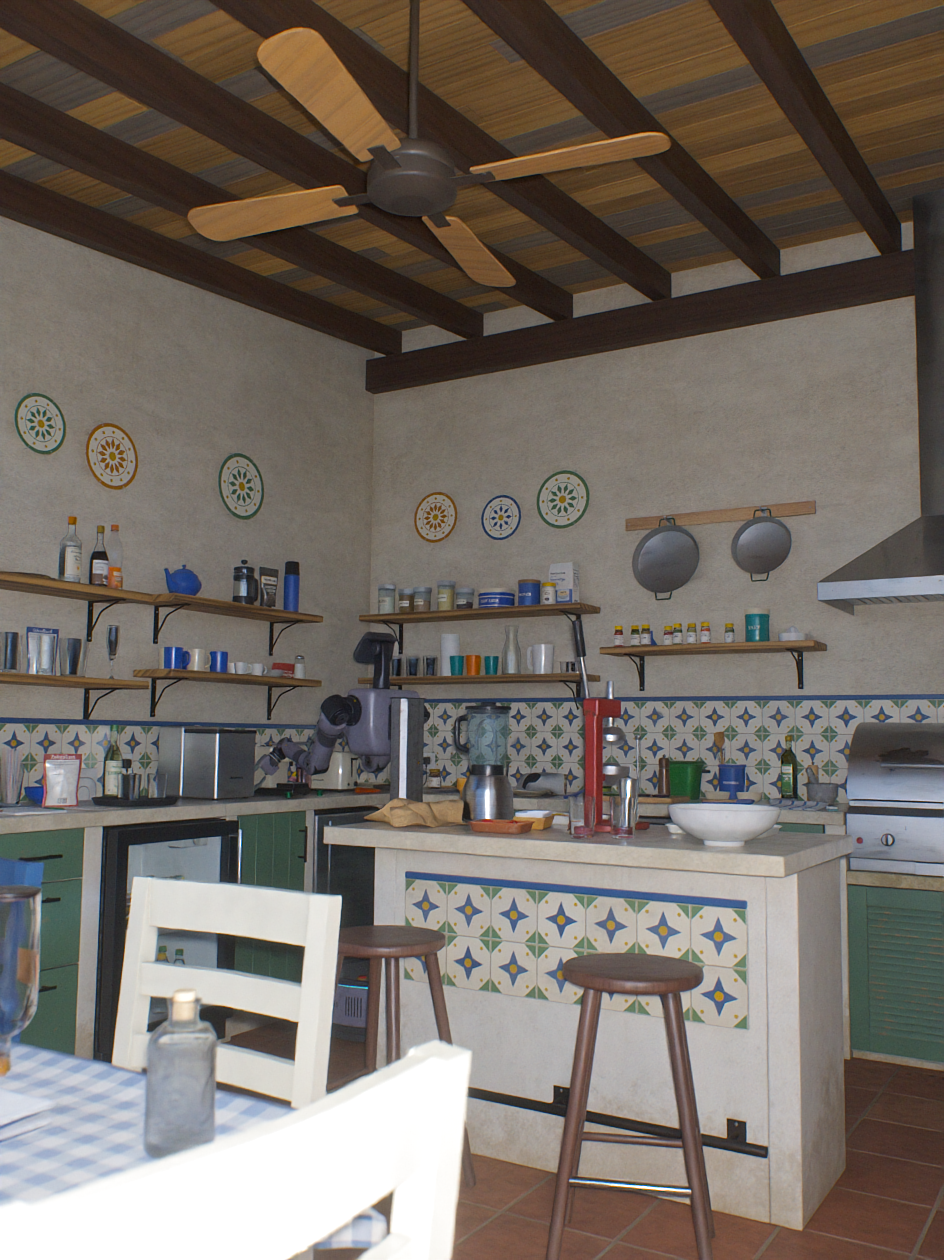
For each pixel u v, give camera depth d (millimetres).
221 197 4312
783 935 2786
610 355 5630
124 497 4776
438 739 5948
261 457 5540
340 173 4080
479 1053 3200
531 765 5647
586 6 3181
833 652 4933
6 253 4317
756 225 4892
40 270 4450
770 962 2797
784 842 2943
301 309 5554
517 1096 3032
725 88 3680
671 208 4677
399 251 5067
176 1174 613
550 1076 3079
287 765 5101
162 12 3139
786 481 5108
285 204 2680
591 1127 3005
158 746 4870
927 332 4554
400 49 3374
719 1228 2719
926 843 4070
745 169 4316
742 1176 2787
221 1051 1717
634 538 5475
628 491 5514
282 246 4614
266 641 5519
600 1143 2988
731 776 4921
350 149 2399
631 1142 2697
